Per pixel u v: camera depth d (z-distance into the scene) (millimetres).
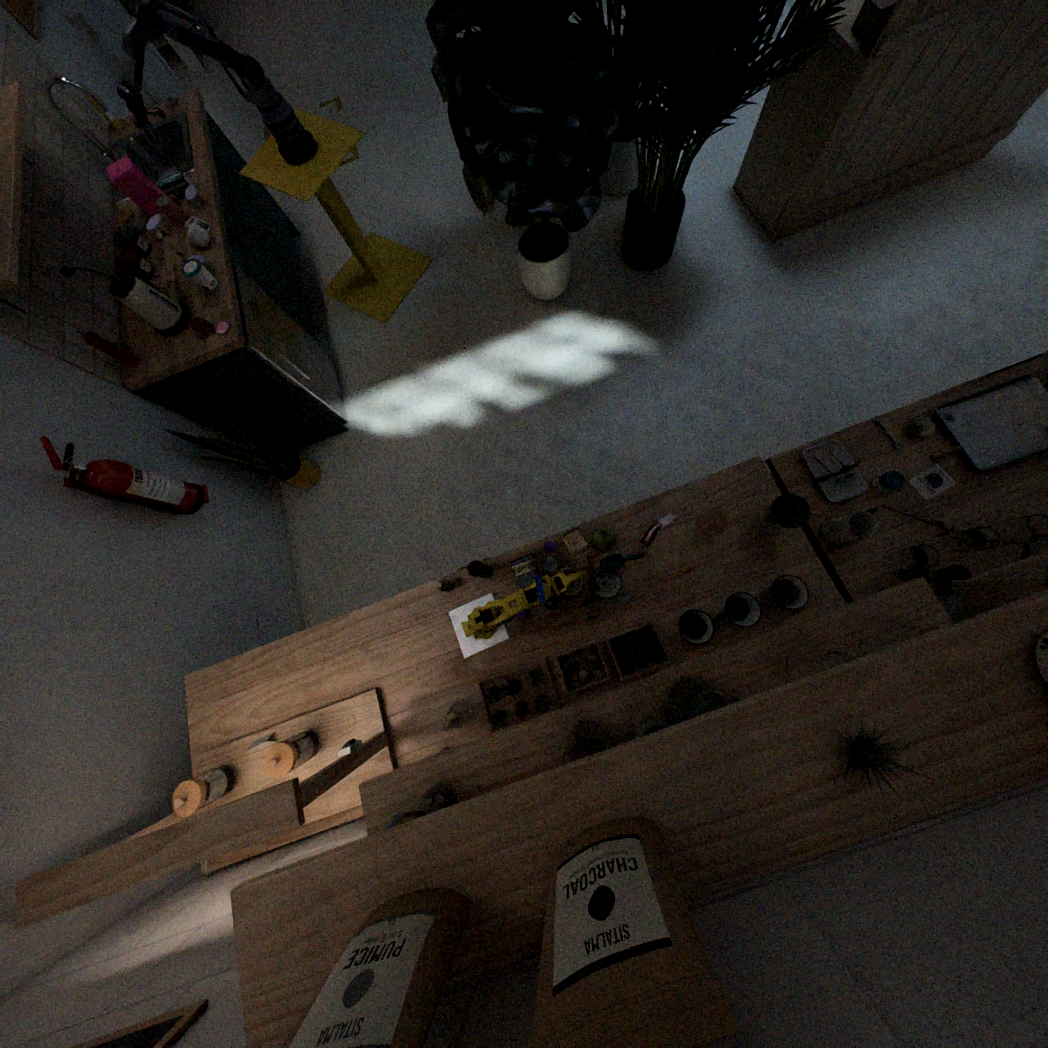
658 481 2242
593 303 2601
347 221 2452
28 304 1488
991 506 1215
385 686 1255
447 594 1304
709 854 475
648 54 1533
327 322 2854
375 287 2862
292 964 502
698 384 2360
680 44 1559
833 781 478
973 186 2459
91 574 1367
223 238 1914
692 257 2593
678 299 2526
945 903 365
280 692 1293
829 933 377
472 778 816
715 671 808
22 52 1883
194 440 1904
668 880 387
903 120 2030
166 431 1880
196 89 2239
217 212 1951
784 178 2289
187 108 2204
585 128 1606
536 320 2625
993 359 2173
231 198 2230
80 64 2241
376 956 413
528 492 2326
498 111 1495
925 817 458
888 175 2339
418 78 3417
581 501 2270
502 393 2518
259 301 2022
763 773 489
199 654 1630
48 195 1736
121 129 2226
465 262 2830
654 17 1488
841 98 1847
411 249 2910
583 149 1794
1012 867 374
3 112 1523
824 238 2501
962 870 388
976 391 1308
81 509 1412
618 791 504
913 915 365
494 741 828
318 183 2019
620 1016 291
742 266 2527
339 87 3527
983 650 492
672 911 349
